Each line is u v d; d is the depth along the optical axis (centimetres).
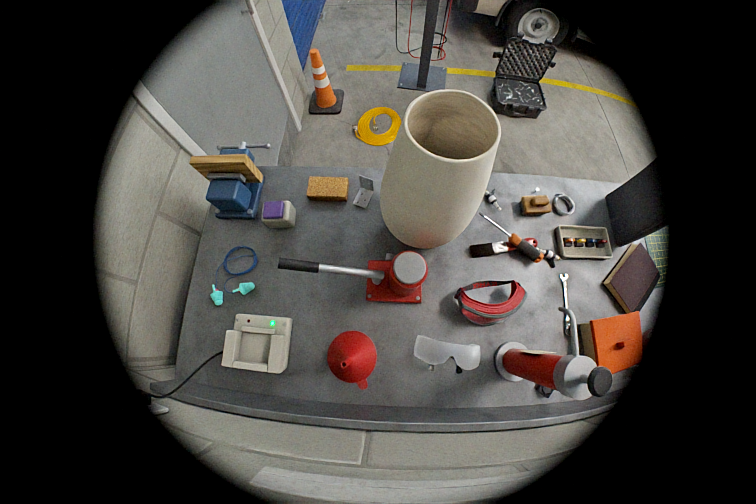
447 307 60.5
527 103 182.8
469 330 58.6
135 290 62.4
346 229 67.4
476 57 217.9
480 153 45.2
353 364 50.8
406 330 58.9
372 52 220.7
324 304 61.1
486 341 57.7
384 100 199.7
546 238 65.7
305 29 211.2
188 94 78.0
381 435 42.5
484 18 241.9
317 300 61.5
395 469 31.4
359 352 53.0
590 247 64.1
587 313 58.9
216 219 69.1
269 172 73.7
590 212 68.1
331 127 191.3
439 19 239.5
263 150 137.8
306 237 66.9
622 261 62.1
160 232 72.0
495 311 53.1
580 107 198.5
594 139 186.8
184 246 82.9
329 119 194.0
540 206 65.1
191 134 82.5
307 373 56.1
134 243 62.2
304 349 57.8
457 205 40.7
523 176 72.0
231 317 60.3
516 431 42.7
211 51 85.4
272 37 133.0
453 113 42.3
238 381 55.3
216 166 59.7
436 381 55.1
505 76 190.6
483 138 41.9
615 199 65.1
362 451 36.3
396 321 59.6
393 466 32.1
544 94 202.6
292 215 65.7
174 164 76.1
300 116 191.6
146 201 65.9
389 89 203.8
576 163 178.7
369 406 52.6
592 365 33.7
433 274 63.1
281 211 61.7
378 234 66.8
